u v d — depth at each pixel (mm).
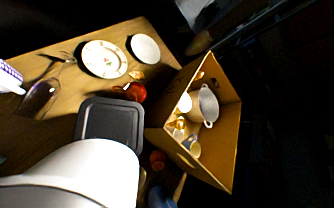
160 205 353
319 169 1208
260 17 1537
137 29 599
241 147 1266
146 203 425
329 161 1208
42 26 1050
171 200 362
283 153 1516
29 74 318
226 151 487
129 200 57
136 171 79
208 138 607
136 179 75
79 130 199
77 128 198
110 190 52
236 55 2012
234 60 2084
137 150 251
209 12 3091
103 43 451
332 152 1240
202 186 1507
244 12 2669
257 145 1389
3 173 256
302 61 1344
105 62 450
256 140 1441
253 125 1620
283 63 1731
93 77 416
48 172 52
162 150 470
